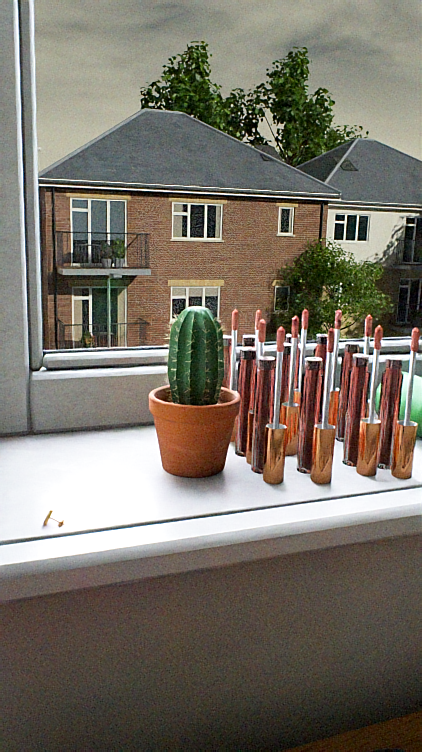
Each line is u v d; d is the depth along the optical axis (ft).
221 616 1.495
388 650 1.712
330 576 1.585
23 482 1.562
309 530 1.391
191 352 1.560
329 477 1.606
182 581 1.437
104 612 1.384
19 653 1.335
